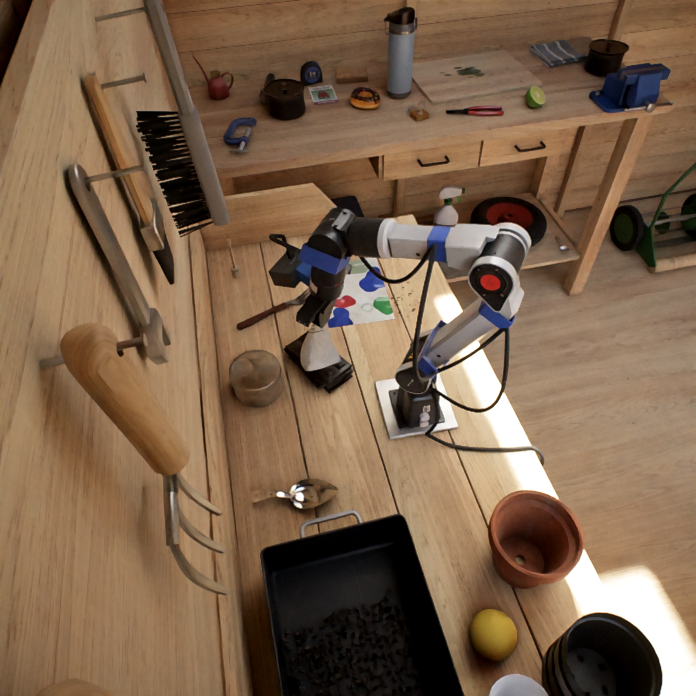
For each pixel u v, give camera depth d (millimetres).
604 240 2716
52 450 270
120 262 423
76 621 260
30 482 241
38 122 339
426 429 1046
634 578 1694
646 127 1889
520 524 888
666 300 2446
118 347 276
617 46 1914
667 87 2449
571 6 2090
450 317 1242
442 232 765
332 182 2417
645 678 652
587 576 877
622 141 1948
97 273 403
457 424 1052
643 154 2699
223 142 1707
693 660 1549
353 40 2001
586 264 2345
